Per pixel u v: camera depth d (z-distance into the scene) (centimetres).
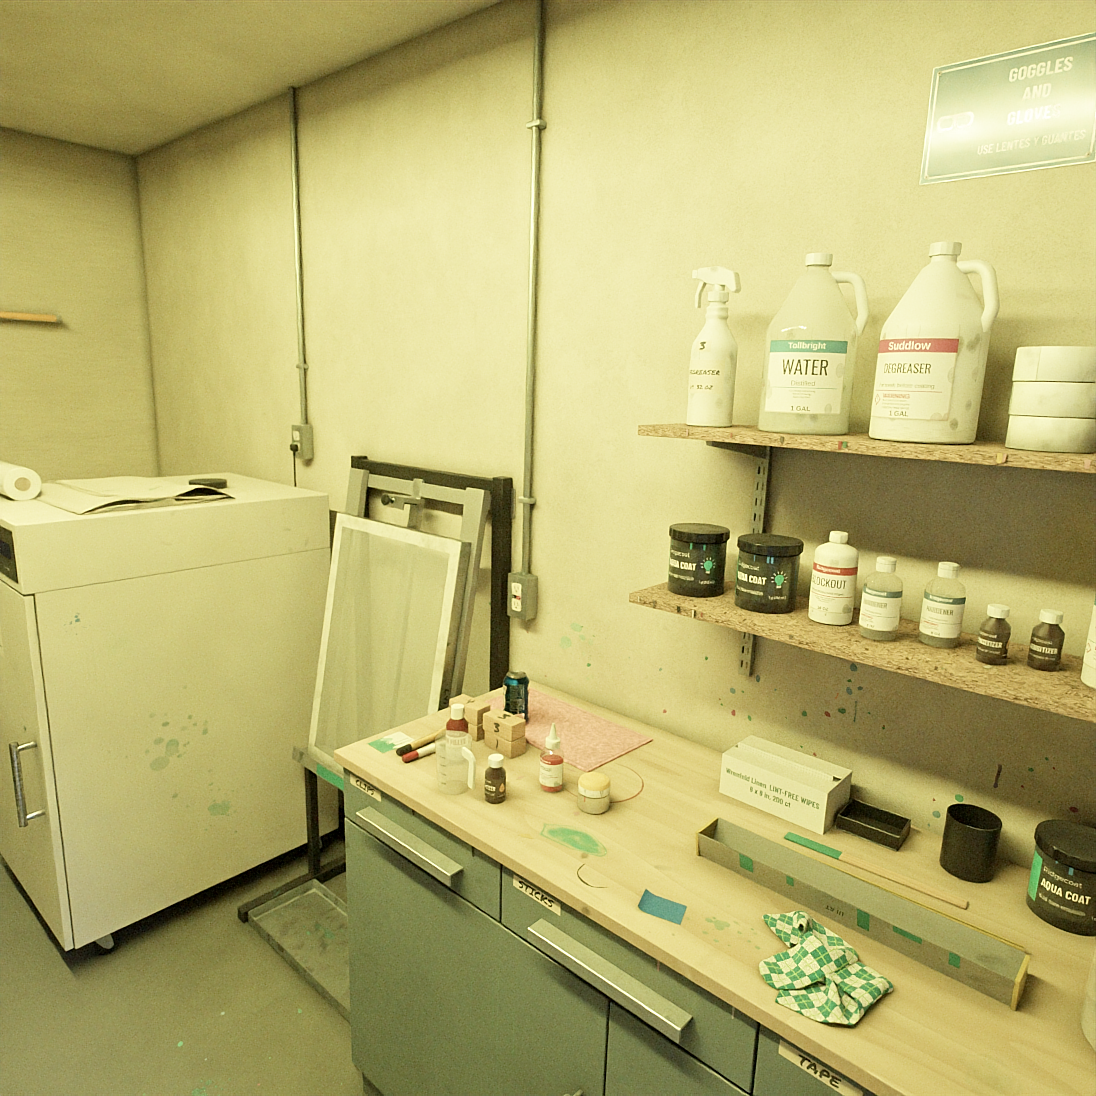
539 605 206.9
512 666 217.4
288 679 254.3
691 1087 114.9
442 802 150.1
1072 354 104.9
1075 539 123.7
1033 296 123.0
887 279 137.2
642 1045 120.5
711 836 137.9
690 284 163.5
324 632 245.0
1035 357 107.8
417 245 219.9
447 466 224.4
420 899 156.8
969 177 126.5
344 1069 194.3
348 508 245.3
